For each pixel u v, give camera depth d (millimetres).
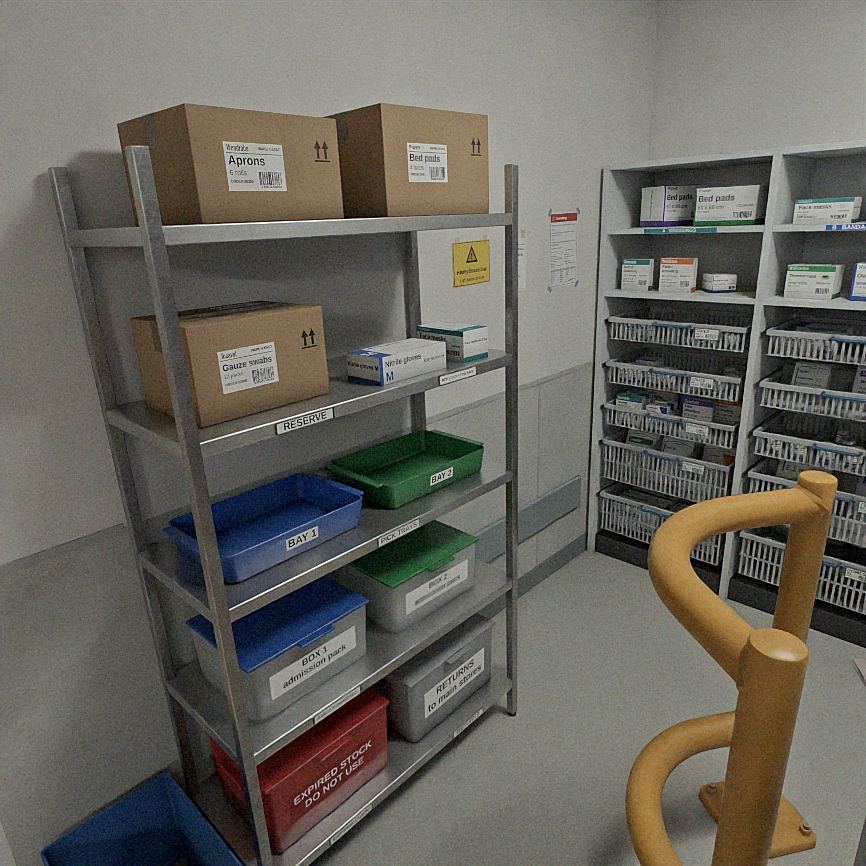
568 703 2270
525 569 2910
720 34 2638
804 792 1888
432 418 2234
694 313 2969
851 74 2376
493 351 1836
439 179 1549
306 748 1627
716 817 1800
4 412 1292
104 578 1508
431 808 1888
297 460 1850
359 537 1546
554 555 3066
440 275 2126
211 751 1835
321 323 1402
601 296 2840
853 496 2357
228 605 1290
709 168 2783
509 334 1781
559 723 2183
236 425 1251
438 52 1928
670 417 2779
